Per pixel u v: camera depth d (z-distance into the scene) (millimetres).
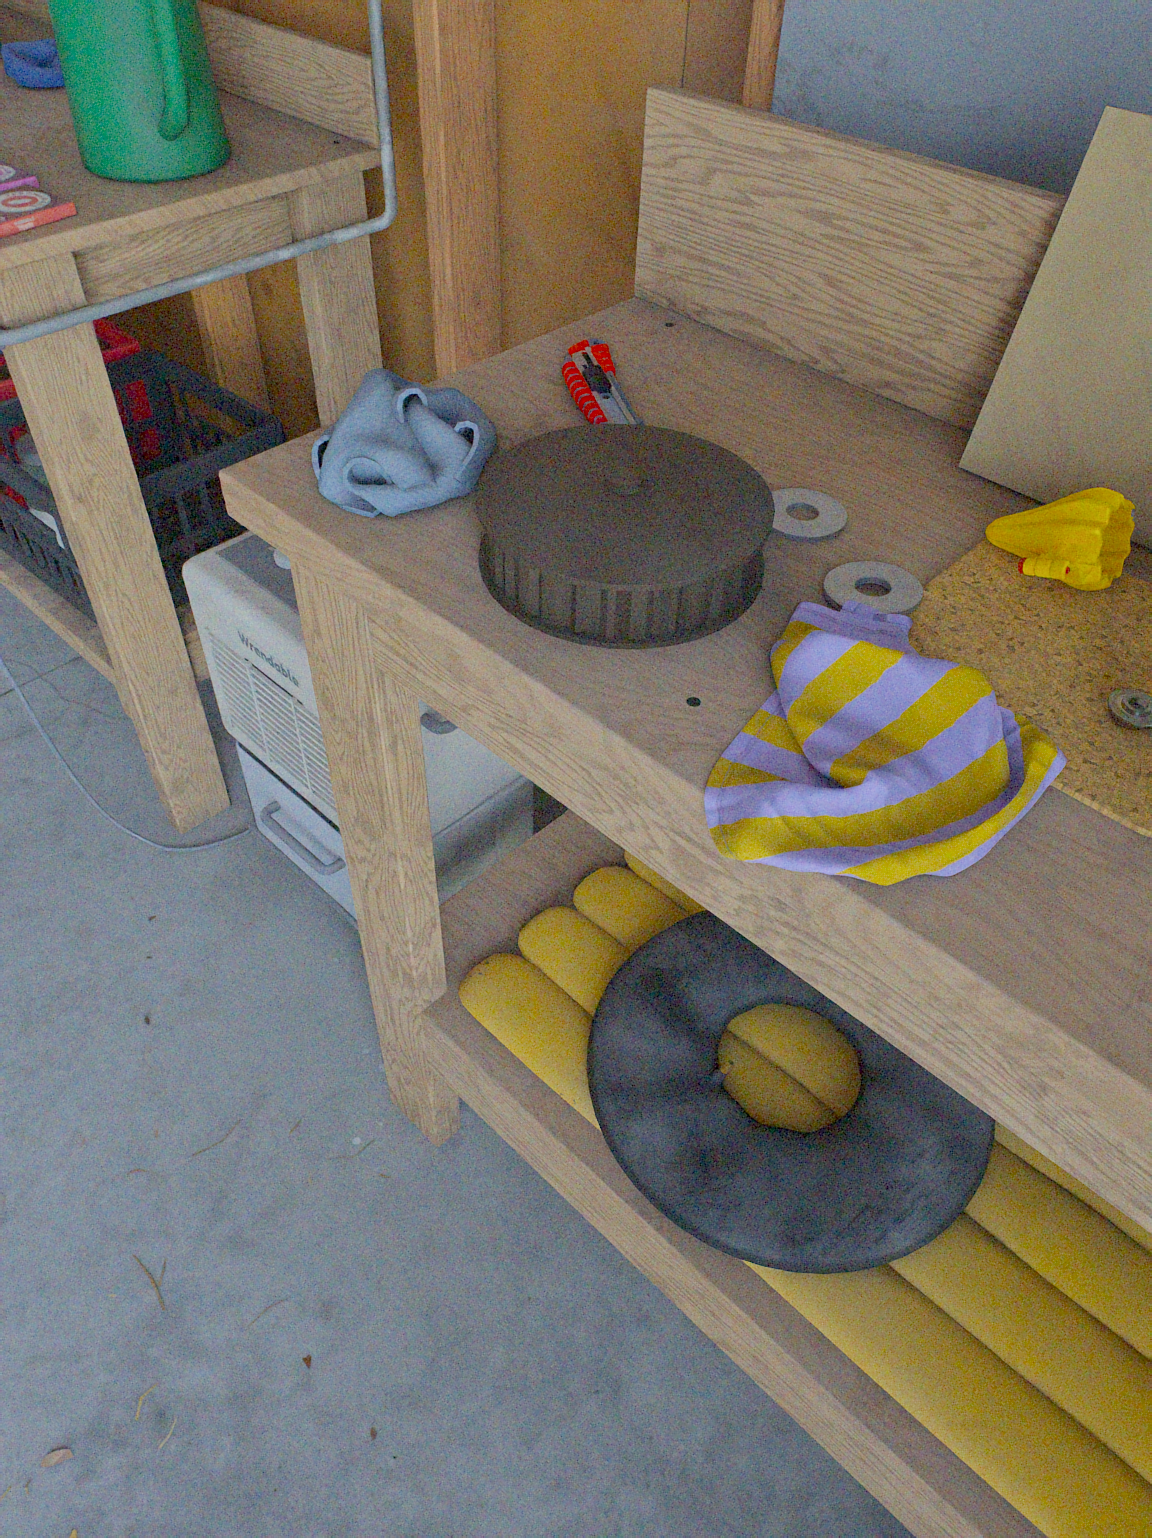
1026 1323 909
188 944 1534
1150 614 652
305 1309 1203
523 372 857
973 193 720
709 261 890
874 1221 930
